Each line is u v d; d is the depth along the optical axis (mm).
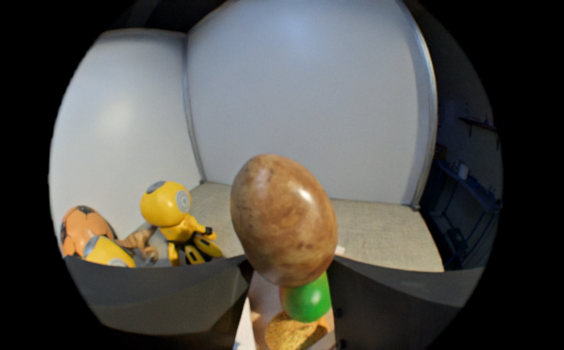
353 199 350
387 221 244
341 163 323
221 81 343
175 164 449
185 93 402
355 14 97
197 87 386
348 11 98
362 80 206
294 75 266
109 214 170
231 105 372
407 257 139
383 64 157
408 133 204
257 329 86
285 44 225
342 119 274
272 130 361
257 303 121
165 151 396
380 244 196
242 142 420
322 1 100
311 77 254
